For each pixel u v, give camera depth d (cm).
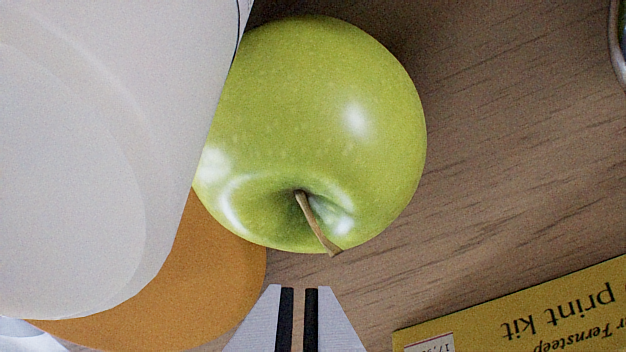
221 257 26.3
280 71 17.1
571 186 25.9
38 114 8.4
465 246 28.4
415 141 18.3
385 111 17.5
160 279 27.4
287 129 16.8
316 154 16.8
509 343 28.0
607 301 26.7
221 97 17.6
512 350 27.7
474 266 29.1
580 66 22.5
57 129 8.5
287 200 19.4
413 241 28.4
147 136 8.7
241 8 14.4
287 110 16.8
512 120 24.2
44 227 9.8
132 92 8.4
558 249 28.2
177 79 9.8
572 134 24.3
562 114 23.8
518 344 27.7
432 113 24.2
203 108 11.0
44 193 9.3
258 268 26.9
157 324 29.5
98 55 8.1
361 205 17.7
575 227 27.3
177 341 30.2
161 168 9.0
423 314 31.5
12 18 7.6
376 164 17.3
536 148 24.9
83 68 8.0
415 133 18.3
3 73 8.0
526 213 27.0
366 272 29.9
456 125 24.5
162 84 9.3
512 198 26.5
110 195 9.1
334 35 18.2
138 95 8.6
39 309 10.9
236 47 15.6
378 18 22.0
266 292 9.6
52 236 9.9
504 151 25.1
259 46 18.0
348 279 30.2
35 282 10.6
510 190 26.3
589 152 24.8
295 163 16.9
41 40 7.7
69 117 8.3
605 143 24.5
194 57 10.7
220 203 19.0
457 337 29.9
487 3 21.3
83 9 8.4
